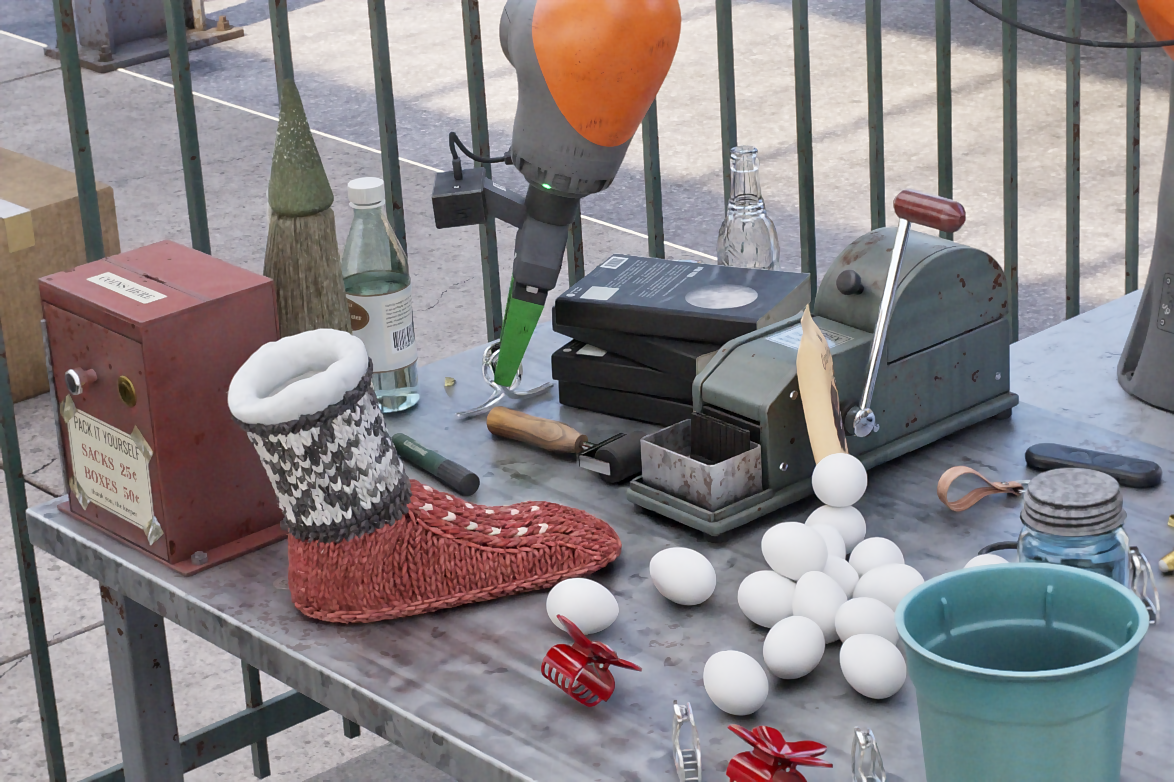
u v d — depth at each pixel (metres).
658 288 2.672
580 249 3.393
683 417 2.631
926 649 1.966
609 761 2.091
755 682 2.121
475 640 2.279
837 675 2.190
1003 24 3.799
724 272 2.702
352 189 2.654
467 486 2.530
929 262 2.513
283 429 2.230
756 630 2.266
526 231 2.611
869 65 3.648
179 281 2.438
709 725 2.131
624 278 2.702
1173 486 2.466
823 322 2.538
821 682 2.181
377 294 2.669
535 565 2.340
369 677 2.233
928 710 1.910
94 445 2.474
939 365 2.553
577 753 2.104
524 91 2.578
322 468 2.250
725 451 2.455
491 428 2.644
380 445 2.277
